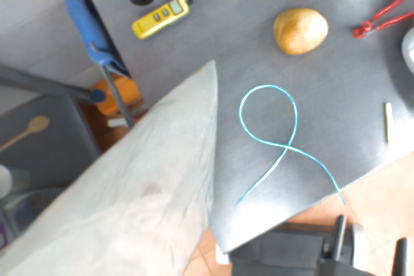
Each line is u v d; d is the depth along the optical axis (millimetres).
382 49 510
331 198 1356
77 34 969
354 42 511
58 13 852
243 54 510
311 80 507
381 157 500
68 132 1144
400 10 514
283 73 508
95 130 1375
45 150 1140
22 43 888
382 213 1352
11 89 1057
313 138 502
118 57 572
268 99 506
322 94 506
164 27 502
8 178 1031
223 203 495
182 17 505
